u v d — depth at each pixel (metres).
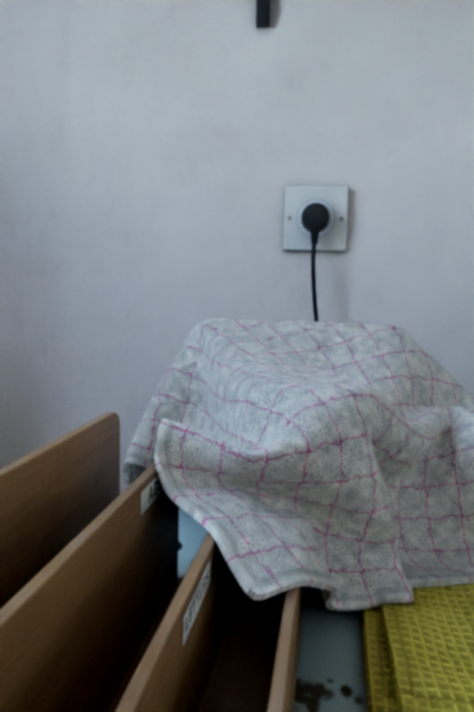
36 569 0.275
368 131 0.699
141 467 0.526
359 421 0.350
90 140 0.752
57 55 0.745
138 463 0.482
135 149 0.744
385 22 0.681
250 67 0.710
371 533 0.365
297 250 0.724
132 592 0.290
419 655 0.303
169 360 0.772
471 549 0.429
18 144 0.767
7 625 0.173
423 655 0.304
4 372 0.811
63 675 0.214
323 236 0.713
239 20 0.706
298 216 0.715
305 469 0.328
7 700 0.175
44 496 0.279
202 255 0.748
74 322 0.786
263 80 0.710
